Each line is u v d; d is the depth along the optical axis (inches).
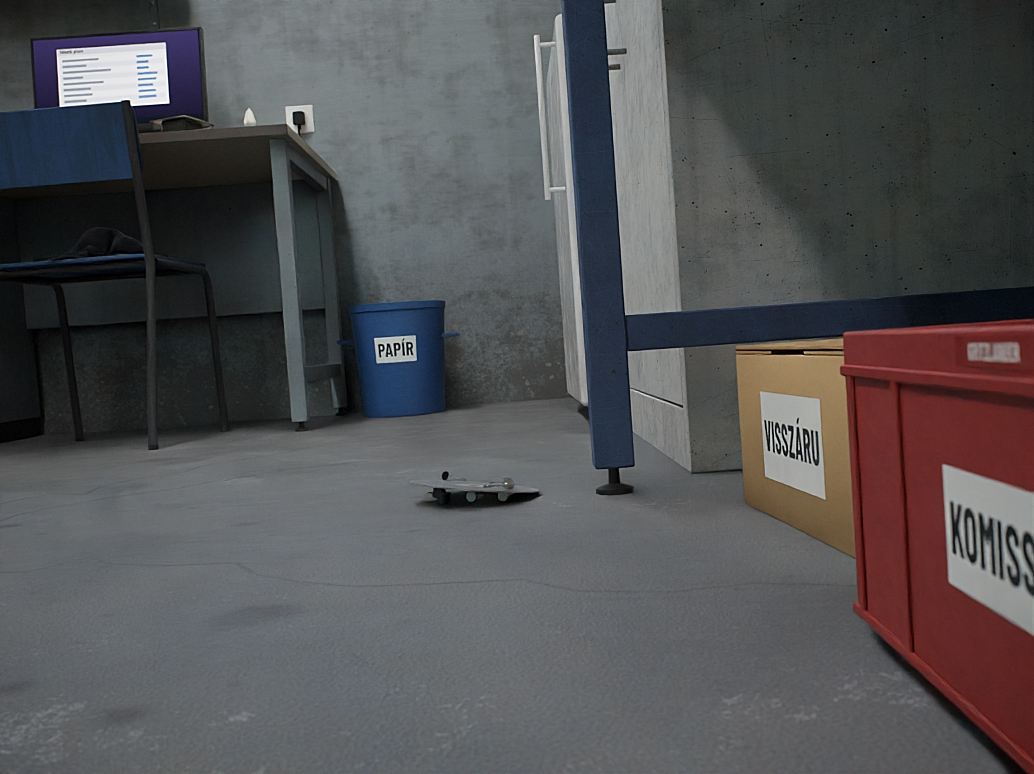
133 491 59.29
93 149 90.62
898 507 18.97
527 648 23.19
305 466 66.48
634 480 49.18
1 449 104.46
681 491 44.70
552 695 19.98
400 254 124.81
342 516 44.41
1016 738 14.62
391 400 112.13
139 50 116.13
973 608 15.89
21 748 19.14
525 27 123.87
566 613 25.94
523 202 124.73
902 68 49.58
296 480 59.03
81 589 33.04
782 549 31.62
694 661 21.44
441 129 124.25
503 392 125.65
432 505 45.75
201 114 115.96
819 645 21.91
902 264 49.97
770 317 44.76
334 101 123.96
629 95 63.22
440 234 124.77
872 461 20.71
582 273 44.55
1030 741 14.16
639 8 56.48
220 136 96.67
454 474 56.58
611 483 45.57
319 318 125.01
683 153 49.62
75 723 20.31
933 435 17.12
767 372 36.40
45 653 25.64
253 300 122.00
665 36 49.38
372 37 123.70
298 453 76.19
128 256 92.76
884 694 18.78
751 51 49.46
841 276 49.96
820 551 30.97
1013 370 13.89
